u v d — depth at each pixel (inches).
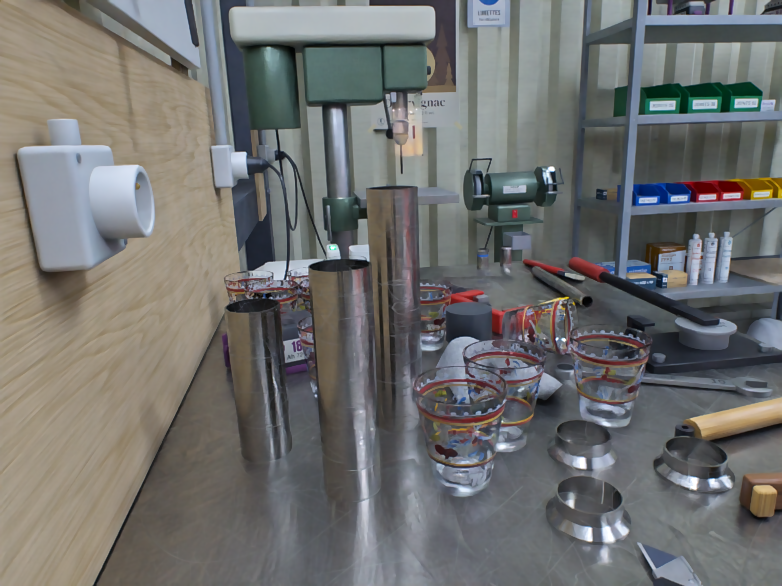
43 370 13.51
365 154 104.16
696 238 98.91
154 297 23.24
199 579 15.62
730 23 85.76
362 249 50.28
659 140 113.18
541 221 96.20
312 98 60.24
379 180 107.23
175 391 25.48
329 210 62.81
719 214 119.55
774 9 92.78
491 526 17.33
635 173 112.80
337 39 58.26
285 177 103.12
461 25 102.33
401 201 20.75
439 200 62.27
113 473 17.44
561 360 29.95
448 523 17.54
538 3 101.85
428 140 106.62
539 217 113.86
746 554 15.82
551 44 105.29
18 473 12.10
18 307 12.59
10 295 12.29
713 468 18.56
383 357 22.48
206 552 16.66
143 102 23.69
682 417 23.52
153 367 22.40
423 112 103.75
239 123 92.48
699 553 15.92
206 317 33.82
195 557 16.47
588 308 38.75
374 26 58.23
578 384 23.16
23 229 13.05
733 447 21.17
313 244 107.62
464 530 17.20
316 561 16.14
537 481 19.51
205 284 34.25
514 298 41.80
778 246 123.60
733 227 119.06
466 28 102.59
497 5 100.79
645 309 38.08
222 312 39.67
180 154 29.98
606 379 21.93
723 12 107.17
